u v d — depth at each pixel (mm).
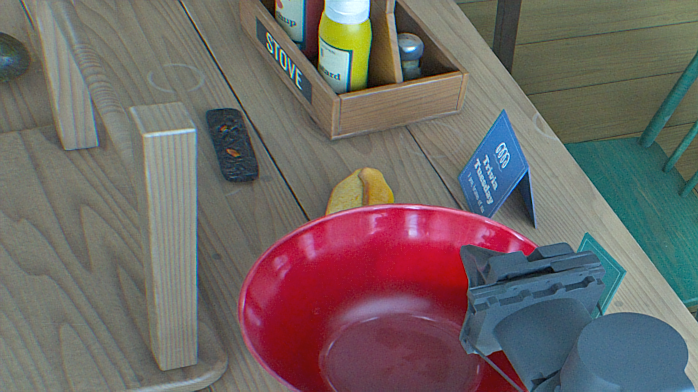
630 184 1777
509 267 672
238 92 1343
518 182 1326
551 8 2682
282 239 1047
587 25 2671
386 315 1184
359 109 1294
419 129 1369
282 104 1346
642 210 1747
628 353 602
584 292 699
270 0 1377
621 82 2572
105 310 1094
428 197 1305
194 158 765
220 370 1089
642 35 2692
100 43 1345
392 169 1320
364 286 1165
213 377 1085
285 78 1355
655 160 1822
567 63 2573
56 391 1032
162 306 945
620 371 594
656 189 1782
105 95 933
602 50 2627
